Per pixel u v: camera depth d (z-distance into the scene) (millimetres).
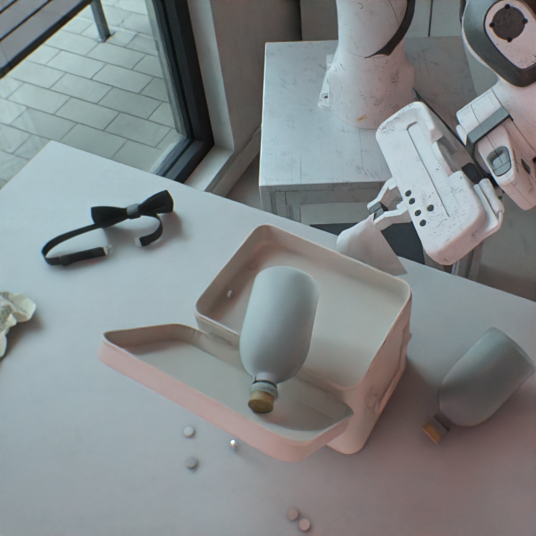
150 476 851
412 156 832
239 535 805
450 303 1006
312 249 888
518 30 721
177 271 1050
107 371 944
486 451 864
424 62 1399
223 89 1975
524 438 874
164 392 652
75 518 820
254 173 2217
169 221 1114
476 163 776
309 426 718
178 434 885
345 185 1195
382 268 895
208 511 823
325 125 1283
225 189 2135
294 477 847
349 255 890
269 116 1301
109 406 911
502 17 724
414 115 854
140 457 866
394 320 804
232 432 627
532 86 743
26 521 819
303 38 2228
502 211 753
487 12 727
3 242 1091
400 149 847
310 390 779
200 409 639
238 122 2111
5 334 984
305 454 632
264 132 1273
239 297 868
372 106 1248
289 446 614
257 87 2160
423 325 983
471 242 763
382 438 877
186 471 854
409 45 1436
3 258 1071
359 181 1191
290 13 2223
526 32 719
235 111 2073
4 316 993
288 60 1410
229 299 866
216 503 829
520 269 1959
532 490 833
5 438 885
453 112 1300
